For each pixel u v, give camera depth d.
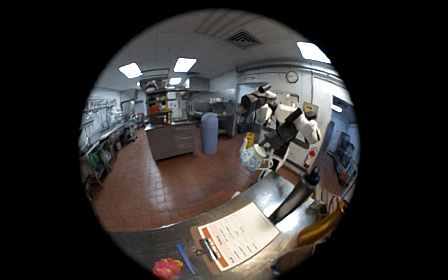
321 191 0.962
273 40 0.558
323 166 1.986
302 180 0.200
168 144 1.825
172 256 0.134
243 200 0.399
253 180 1.693
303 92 1.118
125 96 2.560
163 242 0.177
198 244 0.204
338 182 1.056
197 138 3.470
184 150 2.109
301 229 0.191
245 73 2.201
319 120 1.007
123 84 1.691
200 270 0.105
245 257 0.154
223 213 0.337
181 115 7.488
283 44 0.544
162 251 0.139
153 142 1.609
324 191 0.896
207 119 2.049
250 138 2.476
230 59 1.760
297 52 0.545
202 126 2.160
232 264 0.132
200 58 1.714
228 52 1.382
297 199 0.202
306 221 0.216
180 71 2.570
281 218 0.257
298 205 0.201
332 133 2.474
